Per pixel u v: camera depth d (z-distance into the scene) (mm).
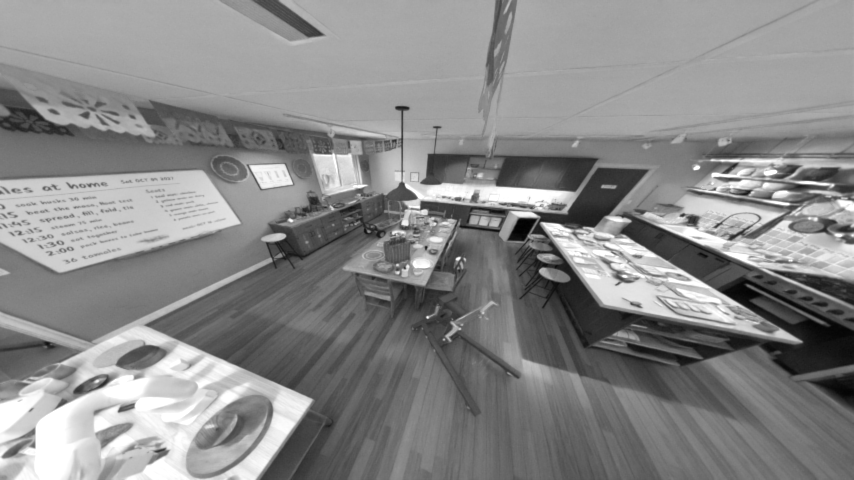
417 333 2116
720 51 583
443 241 2884
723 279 2413
